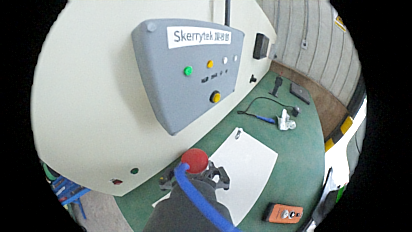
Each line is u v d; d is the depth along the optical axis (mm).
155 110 119
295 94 593
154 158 203
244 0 142
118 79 85
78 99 52
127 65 86
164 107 97
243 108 479
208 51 101
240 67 308
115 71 78
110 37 55
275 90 557
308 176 159
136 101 116
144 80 92
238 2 137
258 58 336
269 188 189
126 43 72
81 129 62
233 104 444
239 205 169
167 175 165
